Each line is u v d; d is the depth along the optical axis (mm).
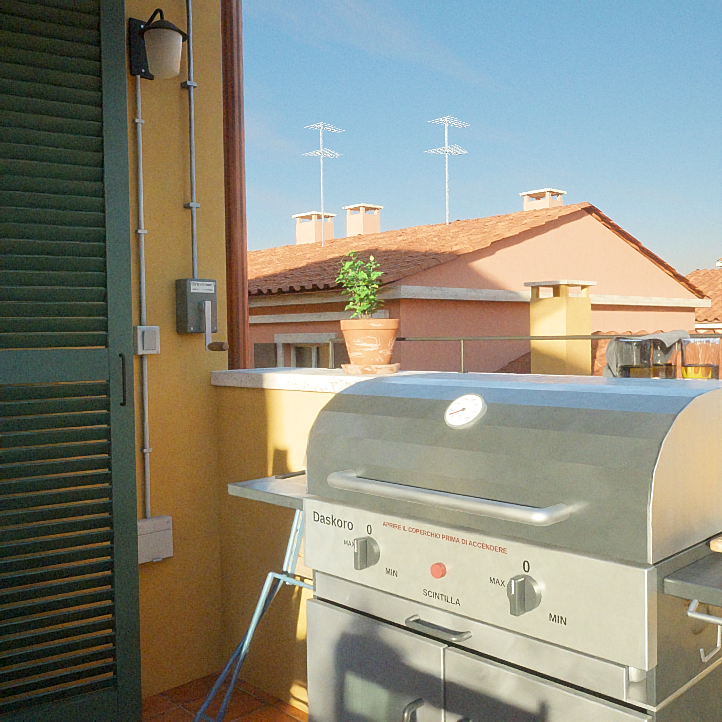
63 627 2171
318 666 1385
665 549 973
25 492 2278
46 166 2131
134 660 2269
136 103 2496
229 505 2697
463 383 1343
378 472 1275
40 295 2137
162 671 2595
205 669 2711
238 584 2674
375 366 2294
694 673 1039
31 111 2123
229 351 2876
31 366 2111
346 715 1337
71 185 2168
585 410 1087
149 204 2547
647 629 945
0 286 2071
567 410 1105
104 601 2451
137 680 2274
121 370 2237
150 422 2556
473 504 1065
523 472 1080
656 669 961
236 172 2850
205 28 2689
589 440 1035
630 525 965
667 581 965
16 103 2094
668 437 976
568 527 1027
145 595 2549
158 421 2577
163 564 2594
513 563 1079
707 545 1065
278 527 2506
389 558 1248
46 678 2146
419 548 1202
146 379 2523
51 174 2151
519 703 1082
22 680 2277
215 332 2643
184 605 2651
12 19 2080
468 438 1167
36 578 2141
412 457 1227
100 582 2232
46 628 2324
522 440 1103
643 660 948
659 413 1015
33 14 2117
